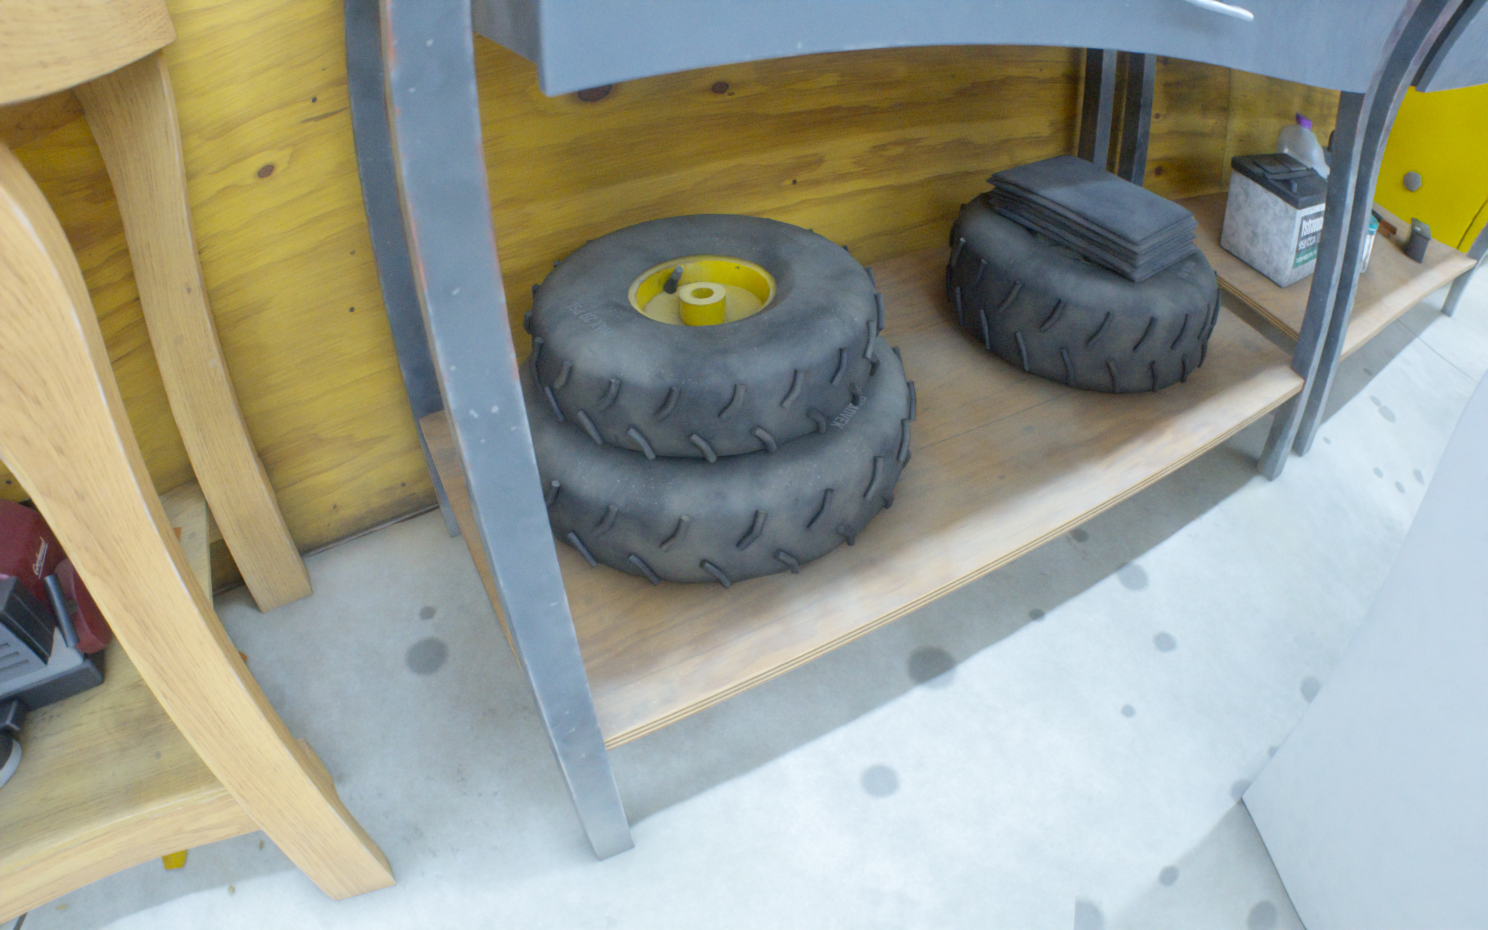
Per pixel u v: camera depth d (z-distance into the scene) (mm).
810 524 772
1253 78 1545
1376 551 1083
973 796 854
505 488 489
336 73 760
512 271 1043
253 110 721
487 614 1044
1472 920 477
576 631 773
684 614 788
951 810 843
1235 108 1572
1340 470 1236
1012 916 743
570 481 767
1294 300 1280
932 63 1155
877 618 786
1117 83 1353
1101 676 962
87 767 588
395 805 834
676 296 868
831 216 1241
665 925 750
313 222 859
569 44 346
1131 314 939
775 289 825
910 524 872
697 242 878
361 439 1062
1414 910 516
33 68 295
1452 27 791
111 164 583
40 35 314
